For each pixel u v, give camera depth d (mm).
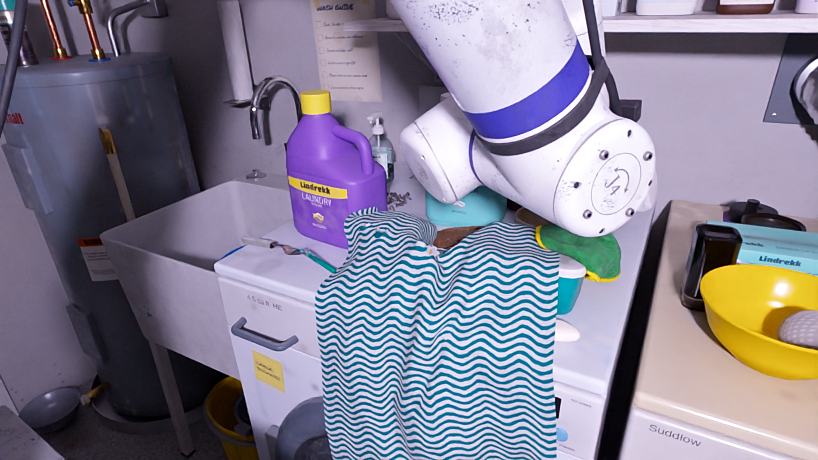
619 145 376
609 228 409
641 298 1270
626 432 612
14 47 394
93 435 1811
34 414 1866
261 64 1577
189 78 1766
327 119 902
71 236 1508
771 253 744
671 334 678
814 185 998
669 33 1015
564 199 382
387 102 1407
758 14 816
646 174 402
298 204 959
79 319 1658
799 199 1020
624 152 381
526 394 657
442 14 307
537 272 683
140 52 1696
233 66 1492
